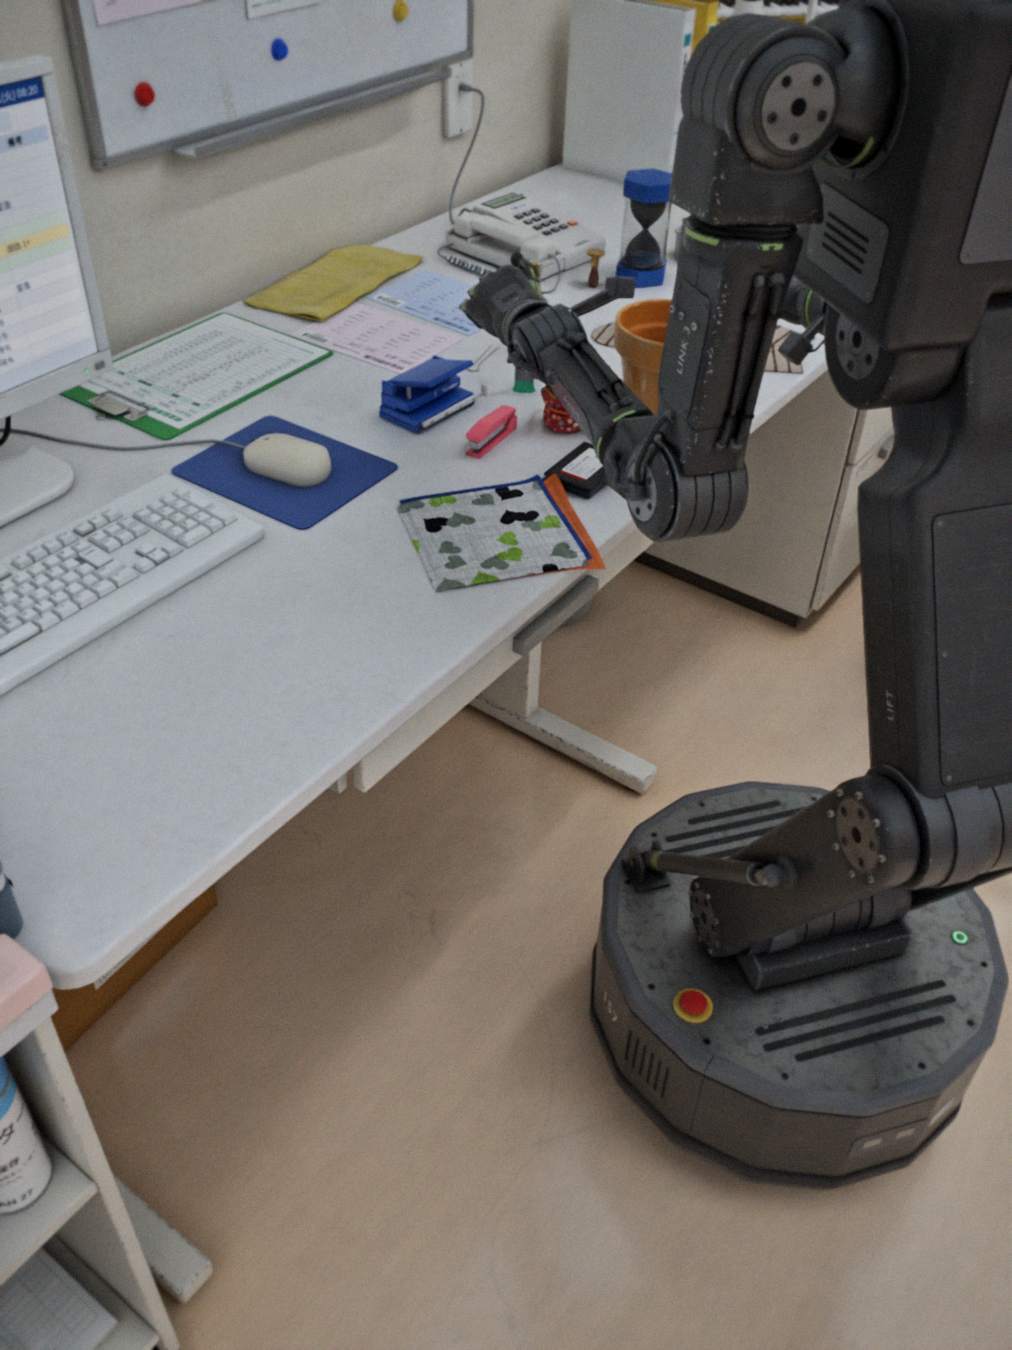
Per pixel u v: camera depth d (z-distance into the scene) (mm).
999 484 970
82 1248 1272
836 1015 1409
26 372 1322
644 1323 1374
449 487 1412
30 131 1210
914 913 1530
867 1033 1392
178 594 1236
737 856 1316
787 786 1701
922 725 997
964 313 891
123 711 1096
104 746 1060
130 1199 1424
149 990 1701
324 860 1894
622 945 1480
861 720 2183
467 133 2124
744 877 1229
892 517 983
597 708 2190
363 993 1706
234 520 1313
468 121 2091
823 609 2442
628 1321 1375
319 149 1848
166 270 1701
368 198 1983
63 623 1167
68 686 1121
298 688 1127
